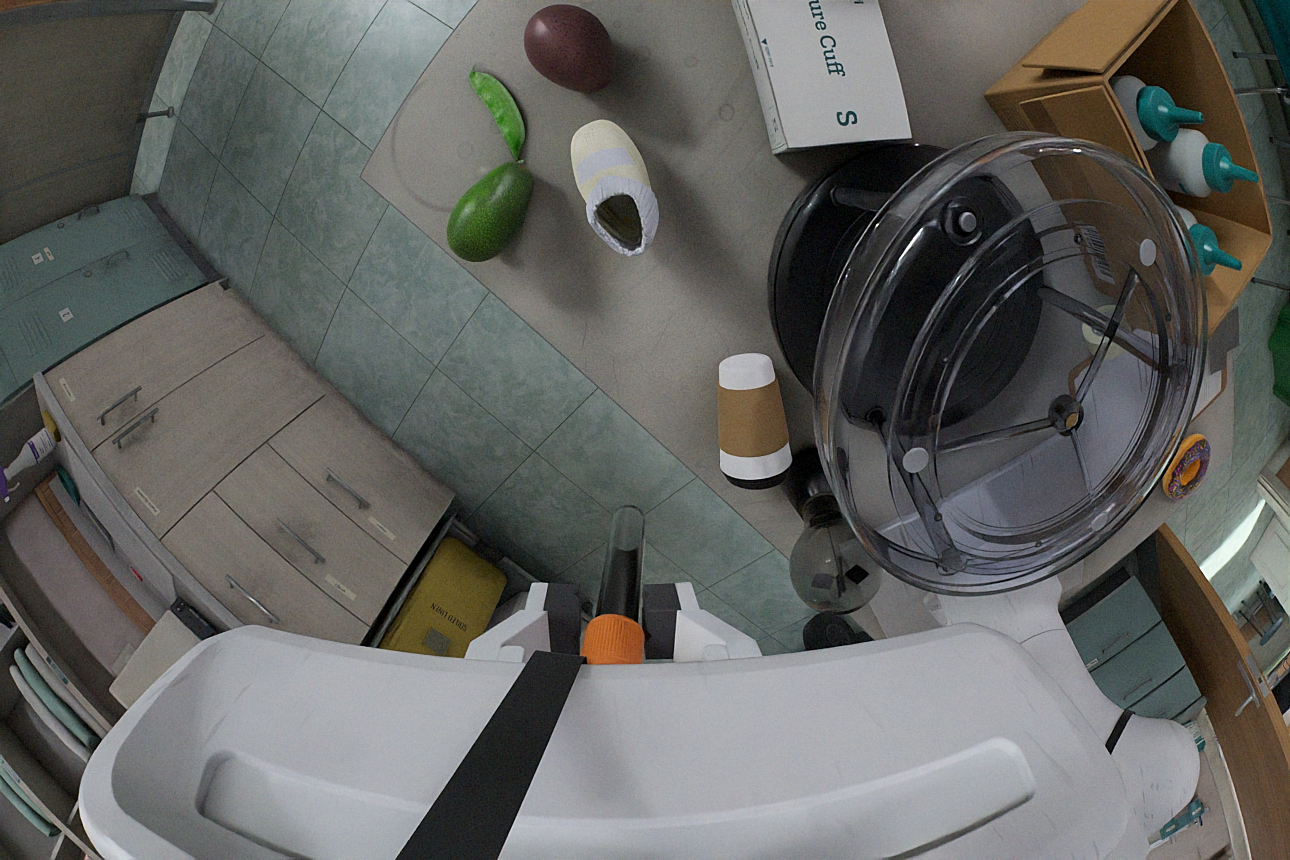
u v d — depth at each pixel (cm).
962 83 23.5
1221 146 8.5
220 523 84.4
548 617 12.0
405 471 139.2
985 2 18.6
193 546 75.8
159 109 85.6
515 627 11.0
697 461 45.9
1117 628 116.8
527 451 143.8
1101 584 139.4
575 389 129.9
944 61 22.9
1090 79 11.8
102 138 62.7
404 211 36.2
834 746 6.4
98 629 65.9
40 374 50.0
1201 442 29.4
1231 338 22.4
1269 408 71.7
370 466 130.0
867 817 5.1
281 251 117.1
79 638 58.7
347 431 130.1
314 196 106.7
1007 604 37.1
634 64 28.0
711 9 24.7
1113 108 11.6
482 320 122.6
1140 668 96.3
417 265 116.0
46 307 56.1
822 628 154.6
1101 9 10.0
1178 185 14.3
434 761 6.0
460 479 154.6
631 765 6.3
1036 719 5.7
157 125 89.4
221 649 7.0
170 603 82.5
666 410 43.4
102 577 73.8
